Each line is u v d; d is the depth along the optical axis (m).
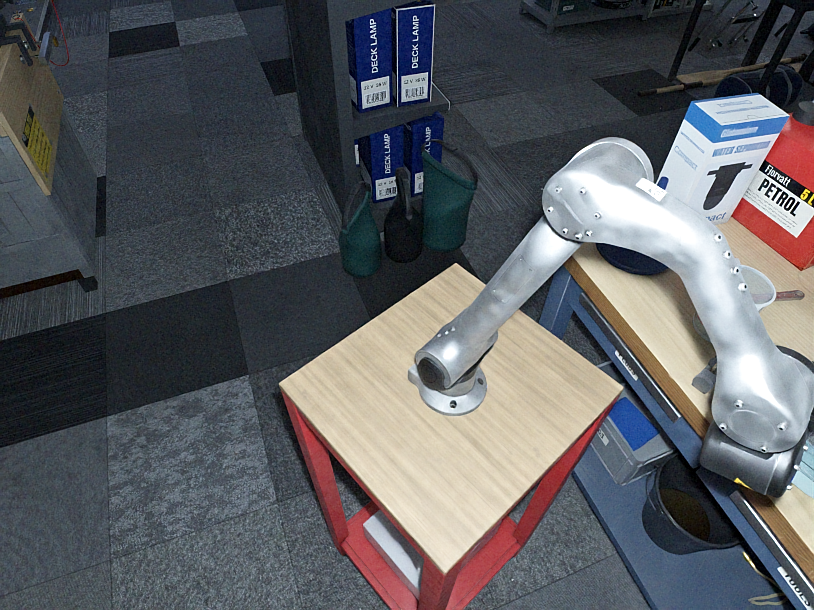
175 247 2.330
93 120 3.049
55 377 1.880
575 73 3.434
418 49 1.858
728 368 0.409
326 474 1.052
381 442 0.748
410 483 0.709
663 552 1.309
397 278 2.208
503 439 0.751
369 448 0.742
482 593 1.429
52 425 1.754
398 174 2.147
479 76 3.393
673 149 0.987
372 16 1.728
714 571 1.277
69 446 1.705
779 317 0.914
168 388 1.854
